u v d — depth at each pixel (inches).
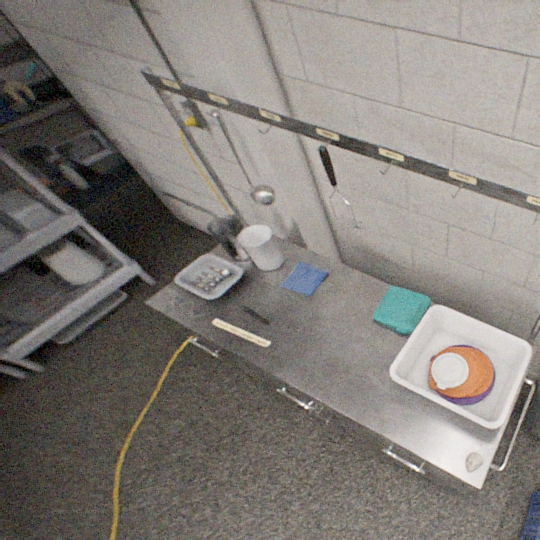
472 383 42.44
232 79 42.01
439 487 64.25
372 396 42.65
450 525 65.37
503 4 29.70
